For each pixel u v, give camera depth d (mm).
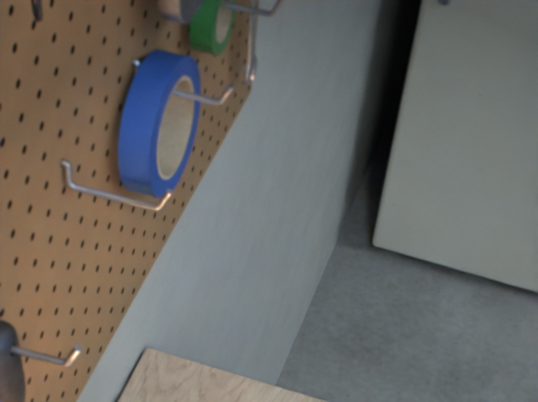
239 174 1511
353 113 2362
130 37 891
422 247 2626
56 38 756
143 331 1280
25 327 858
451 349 2556
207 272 1500
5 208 758
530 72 2231
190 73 947
